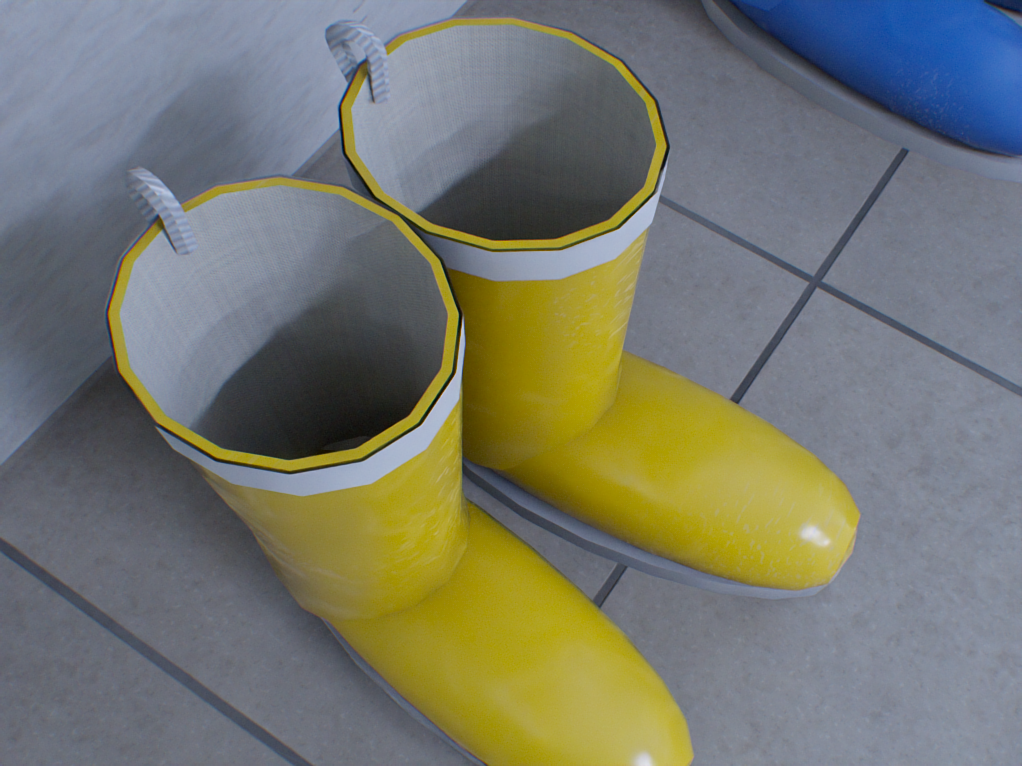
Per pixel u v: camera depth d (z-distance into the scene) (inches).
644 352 19.88
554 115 14.19
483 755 15.14
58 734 16.56
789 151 22.08
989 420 19.49
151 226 11.74
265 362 14.34
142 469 18.53
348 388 15.46
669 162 21.85
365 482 10.98
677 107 22.50
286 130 20.53
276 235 12.62
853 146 22.19
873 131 22.28
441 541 14.05
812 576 16.45
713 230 21.14
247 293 13.25
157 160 17.99
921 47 20.58
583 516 17.02
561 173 15.07
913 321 20.36
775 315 20.32
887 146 22.22
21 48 14.69
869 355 20.01
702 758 16.72
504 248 11.70
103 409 19.01
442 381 10.95
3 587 17.54
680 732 15.16
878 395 19.64
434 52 13.30
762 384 19.66
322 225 12.45
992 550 18.39
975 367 19.97
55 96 15.57
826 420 19.38
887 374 19.84
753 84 22.84
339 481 10.82
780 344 20.05
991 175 21.86
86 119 16.27
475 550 15.64
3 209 15.80
